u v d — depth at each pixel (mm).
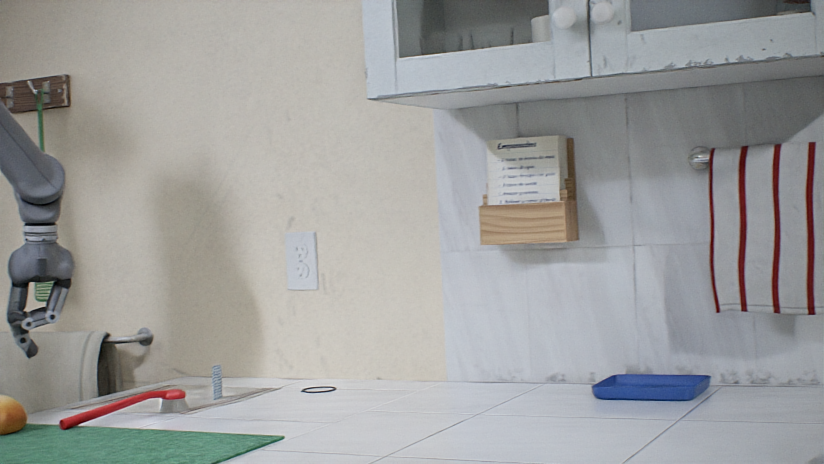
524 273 2126
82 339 2471
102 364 2519
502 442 1603
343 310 2293
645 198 2024
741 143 1949
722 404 1797
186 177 2446
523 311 2130
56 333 2521
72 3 2565
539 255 2112
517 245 2130
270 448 1645
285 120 2335
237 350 2406
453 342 2193
